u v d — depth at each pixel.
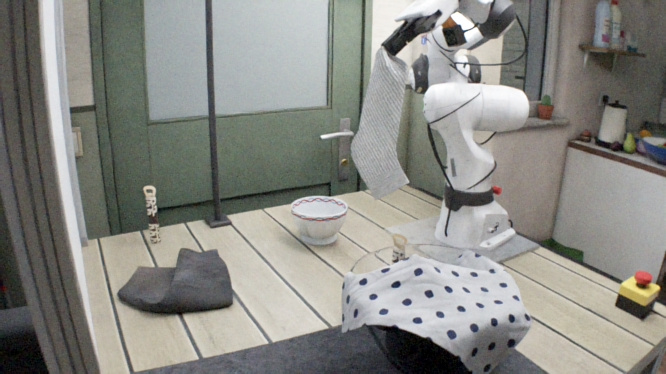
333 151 1.655
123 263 1.038
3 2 0.153
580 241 2.305
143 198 1.384
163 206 1.422
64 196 0.651
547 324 0.832
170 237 1.181
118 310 0.858
